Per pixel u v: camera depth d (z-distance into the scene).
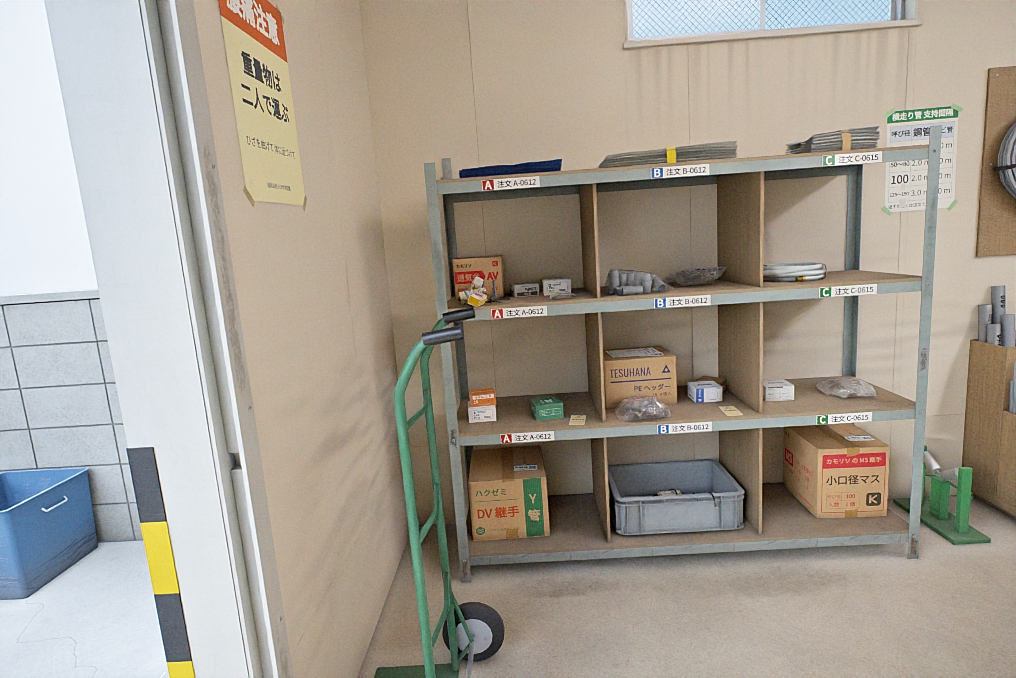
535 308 2.097
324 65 1.886
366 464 2.069
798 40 2.388
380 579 2.154
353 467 1.918
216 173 1.038
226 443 1.105
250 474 1.091
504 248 2.552
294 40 1.632
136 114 0.971
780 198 2.496
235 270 1.209
